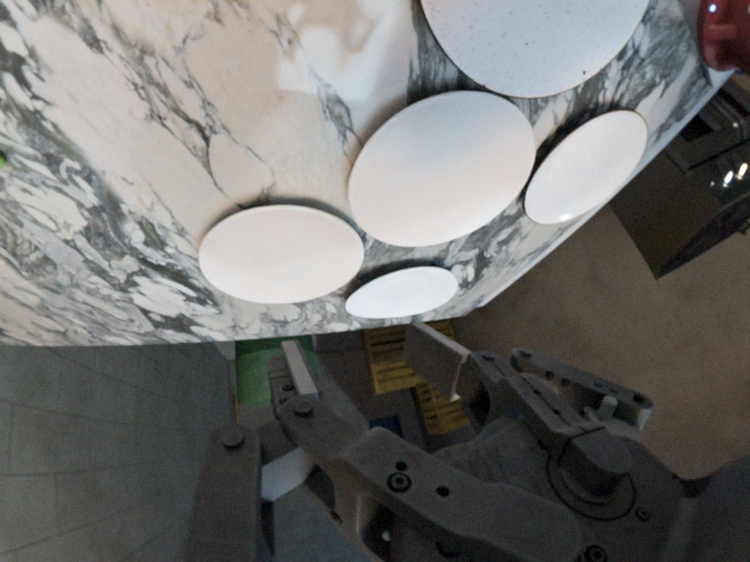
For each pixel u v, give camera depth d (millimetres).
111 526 508
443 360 108
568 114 214
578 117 218
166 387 1393
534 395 65
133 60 96
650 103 199
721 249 949
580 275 1997
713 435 886
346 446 52
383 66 157
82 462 503
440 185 268
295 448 55
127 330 374
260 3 101
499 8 120
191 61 115
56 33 54
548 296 2322
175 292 322
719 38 91
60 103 88
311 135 193
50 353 482
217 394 2640
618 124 217
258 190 226
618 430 62
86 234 185
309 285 379
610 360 1720
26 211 127
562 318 2176
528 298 2552
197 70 121
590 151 254
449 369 105
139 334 399
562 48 146
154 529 768
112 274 248
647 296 1454
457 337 3705
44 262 182
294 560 2352
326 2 111
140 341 425
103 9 62
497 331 2978
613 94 191
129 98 114
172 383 1500
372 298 474
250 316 444
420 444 3722
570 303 2097
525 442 55
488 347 3120
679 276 1228
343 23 125
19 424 294
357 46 141
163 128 144
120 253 226
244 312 425
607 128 224
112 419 761
